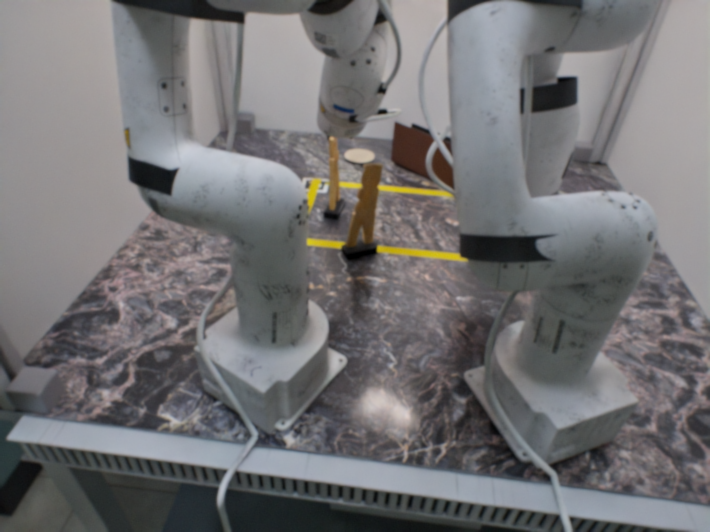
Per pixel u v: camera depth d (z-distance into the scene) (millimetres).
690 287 762
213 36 1050
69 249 674
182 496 1115
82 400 565
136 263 769
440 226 885
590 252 391
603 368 533
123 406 561
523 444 500
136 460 529
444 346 652
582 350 475
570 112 495
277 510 1098
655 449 541
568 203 400
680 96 845
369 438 539
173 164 443
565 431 480
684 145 818
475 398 587
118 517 787
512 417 526
